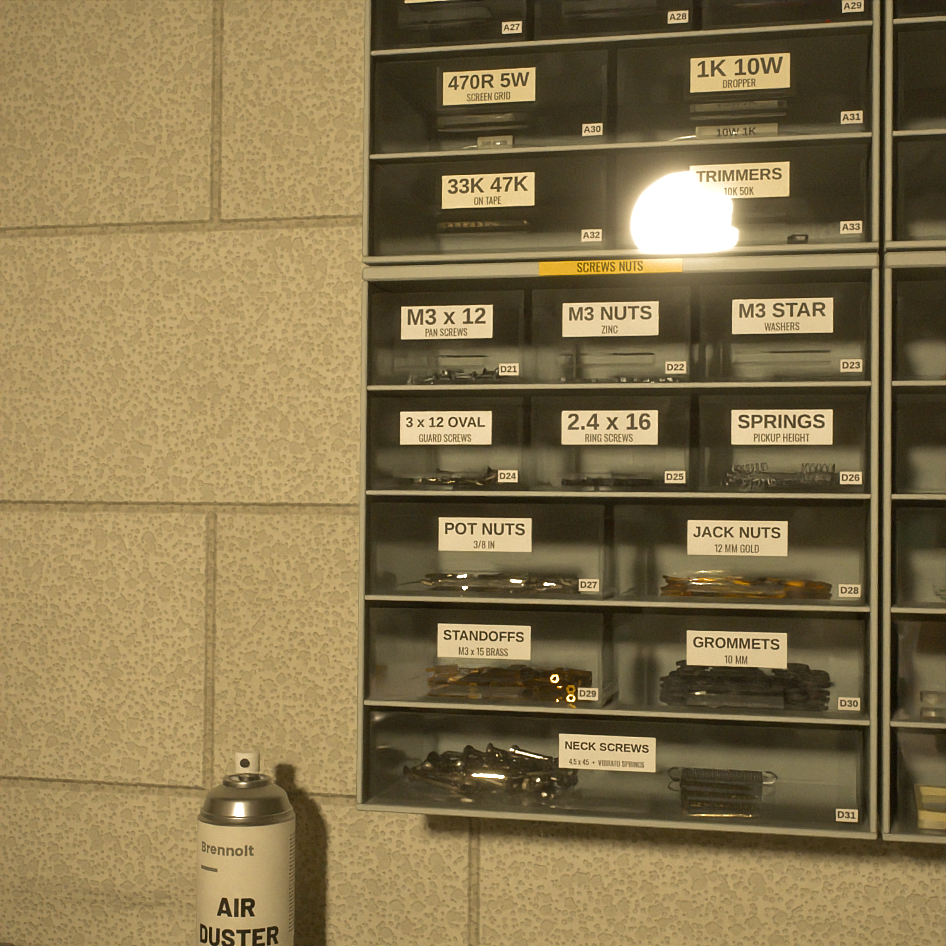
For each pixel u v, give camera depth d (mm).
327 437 1074
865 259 847
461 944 1044
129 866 1101
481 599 894
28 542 1125
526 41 895
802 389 874
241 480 1088
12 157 1135
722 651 862
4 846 1124
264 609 1082
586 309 884
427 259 905
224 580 1089
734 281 902
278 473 1082
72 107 1124
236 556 1087
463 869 1045
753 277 885
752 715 858
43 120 1130
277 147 1087
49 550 1121
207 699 1090
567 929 1028
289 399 1081
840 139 855
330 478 1073
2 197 1136
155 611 1101
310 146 1082
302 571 1076
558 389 892
